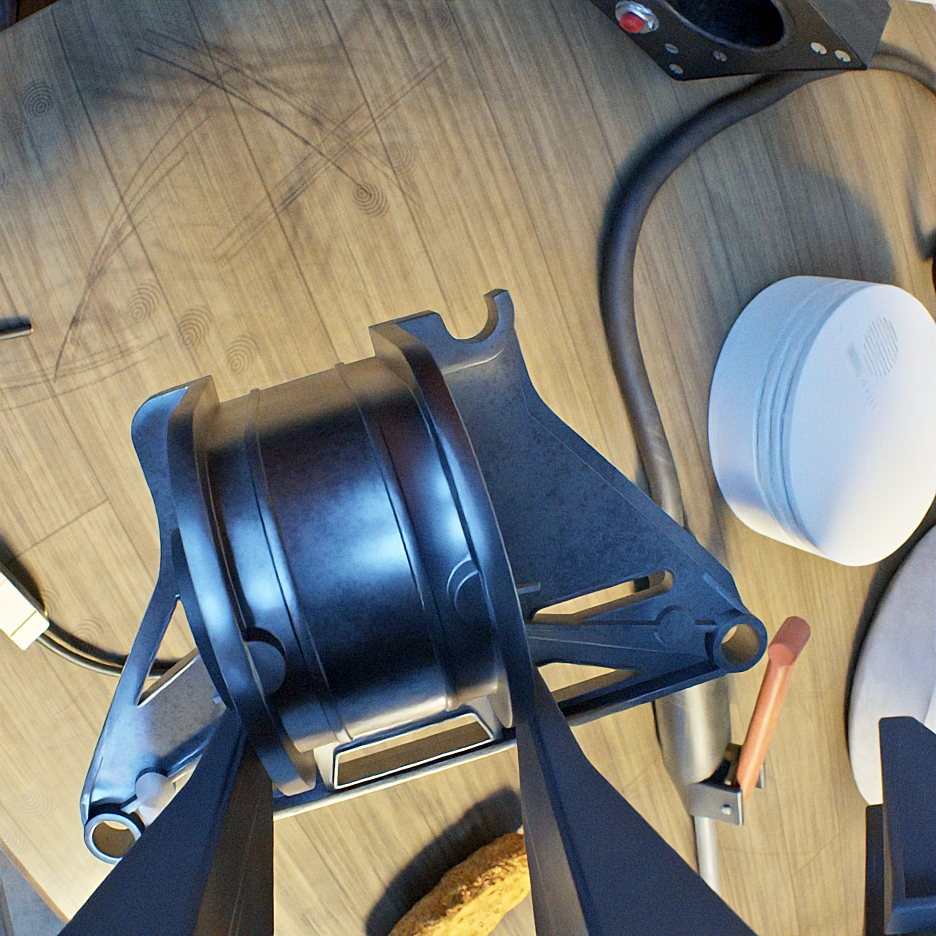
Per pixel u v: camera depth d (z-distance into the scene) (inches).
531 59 11.93
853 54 9.79
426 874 15.14
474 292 12.63
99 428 10.74
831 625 18.52
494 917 14.85
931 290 17.53
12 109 8.89
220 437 5.47
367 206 11.54
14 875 48.64
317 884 14.15
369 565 4.85
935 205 17.01
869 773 19.14
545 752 5.52
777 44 10.55
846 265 16.02
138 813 7.51
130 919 4.40
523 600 7.52
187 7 9.48
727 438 14.99
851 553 15.28
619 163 13.12
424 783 14.58
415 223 11.93
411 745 8.00
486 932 14.90
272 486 4.93
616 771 16.57
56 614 11.09
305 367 11.81
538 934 6.02
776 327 14.23
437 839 15.03
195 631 5.20
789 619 14.34
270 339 11.47
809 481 14.24
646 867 4.68
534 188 12.59
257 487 4.91
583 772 5.35
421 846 14.91
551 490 7.28
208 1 9.58
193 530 4.61
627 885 4.58
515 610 4.78
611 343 13.49
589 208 13.10
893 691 18.01
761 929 20.73
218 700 7.29
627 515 7.46
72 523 10.89
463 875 14.75
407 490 4.90
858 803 21.20
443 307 12.48
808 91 14.50
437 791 14.75
